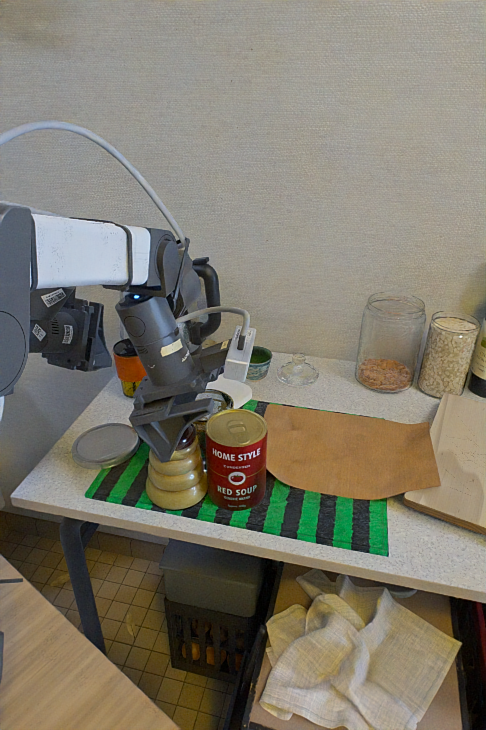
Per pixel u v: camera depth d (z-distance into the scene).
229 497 0.670
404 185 0.859
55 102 0.931
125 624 1.348
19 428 1.389
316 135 0.853
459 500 0.665
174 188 0.956
